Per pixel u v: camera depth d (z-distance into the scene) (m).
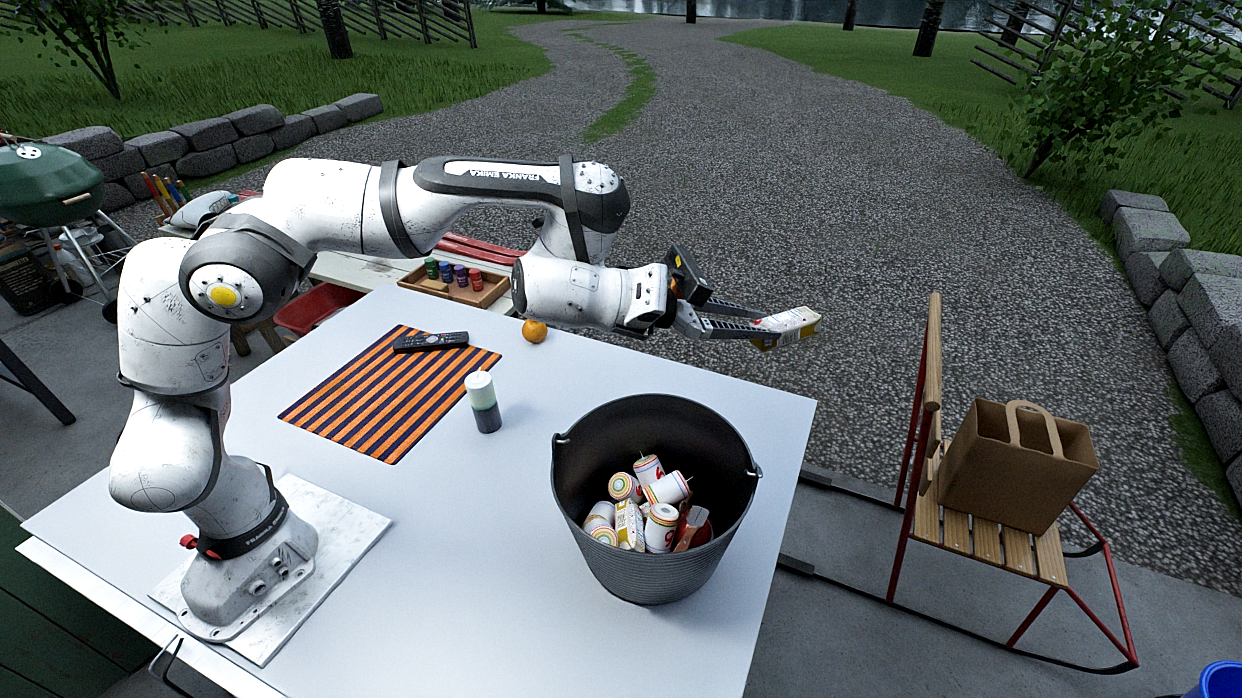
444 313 1.609
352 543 1.004
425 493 1.107
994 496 1.464
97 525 1.054
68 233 2.766
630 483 1.010
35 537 1.038
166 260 0.623
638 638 0.882
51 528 1.049
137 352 0.653
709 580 0.958
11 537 1.246
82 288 3.168
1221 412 2.215
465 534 1.033
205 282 0.570
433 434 1.233
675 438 1.042
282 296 0.620
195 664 0.859
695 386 1.352
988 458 1.402
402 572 0.974
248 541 0.870
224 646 0.877
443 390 1.342
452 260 2.040
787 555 1.839
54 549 1.018
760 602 0.926
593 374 1.390
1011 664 1.598
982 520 1.525
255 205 0.658
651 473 1.020
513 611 0.917
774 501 1.085
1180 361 2.556
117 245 3.311
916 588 1.780
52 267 3.449
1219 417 2.224
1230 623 1.685
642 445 1.060
